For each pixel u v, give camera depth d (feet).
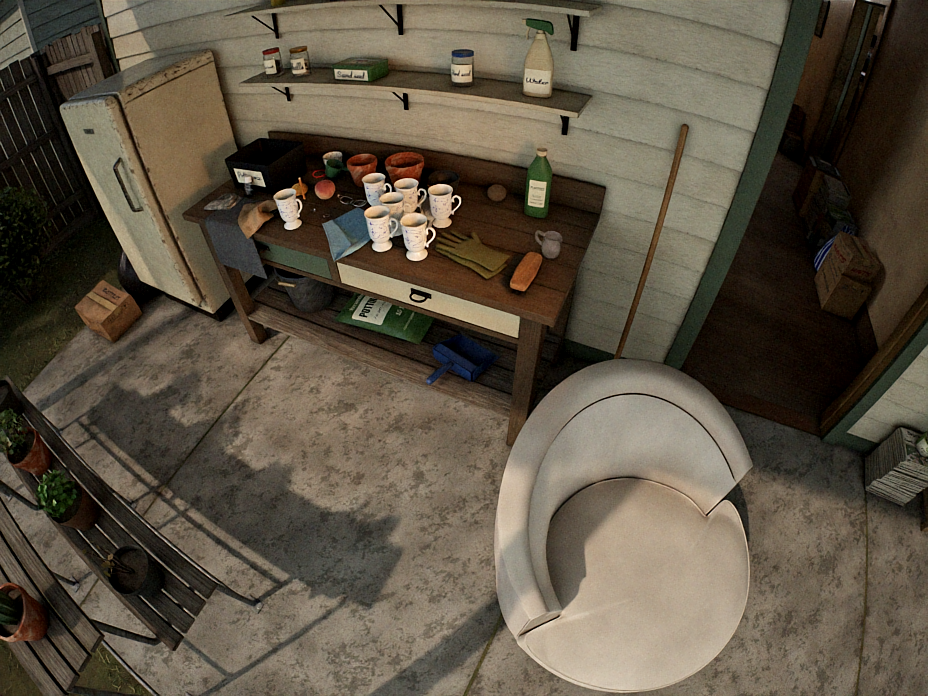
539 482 3.649
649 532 4.163
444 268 4.656
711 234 4.985
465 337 6.846
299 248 5.031
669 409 4.100
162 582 3.526
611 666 3.354
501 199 5.506
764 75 3.482
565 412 3.645
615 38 3.911
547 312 4.229
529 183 4.999
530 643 3.606
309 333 6.918
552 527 4.412
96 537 3.772
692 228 5.052
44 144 8.789
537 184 4.963
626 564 3.951
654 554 3.998
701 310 5.752
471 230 5.116
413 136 5.822
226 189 6.022
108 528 3.866
